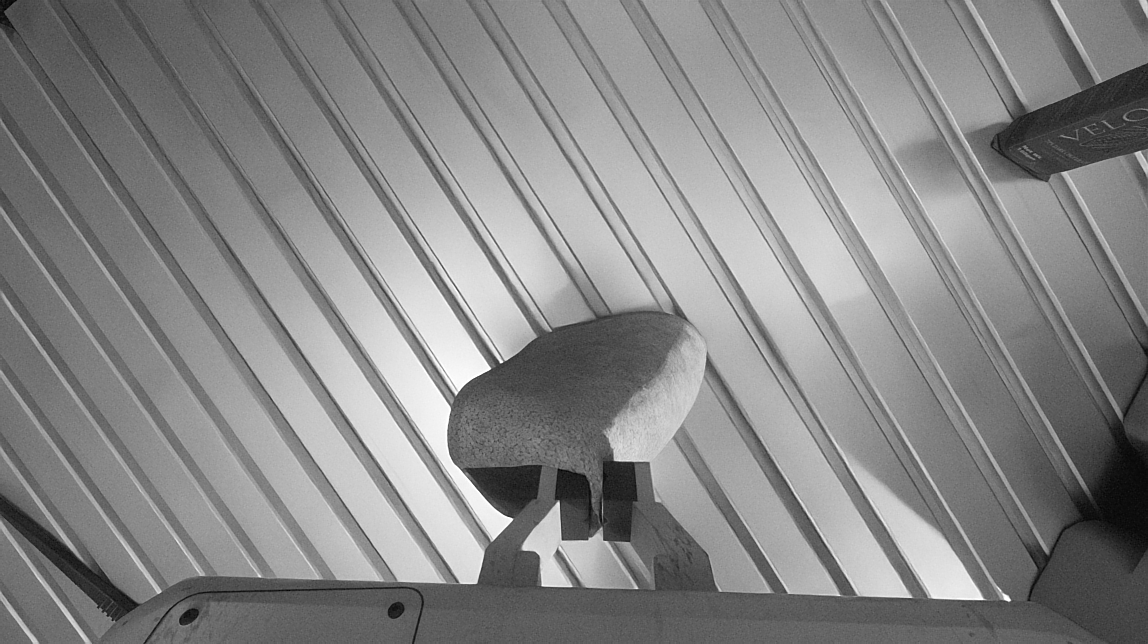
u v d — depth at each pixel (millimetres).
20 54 304
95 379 323
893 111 270
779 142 276
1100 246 273
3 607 349
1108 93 210
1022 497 289
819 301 287
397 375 308
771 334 289
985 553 295
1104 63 260
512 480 203
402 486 317
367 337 307
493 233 294
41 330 330
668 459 302
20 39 311
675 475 303
